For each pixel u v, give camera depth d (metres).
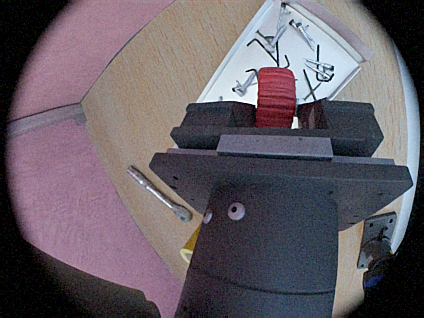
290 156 0.052
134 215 0.652
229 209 0.053
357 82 0.195
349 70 0.194
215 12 0.241
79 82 0.394
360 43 0.147
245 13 0.224
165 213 0.531
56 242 0.387
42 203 0.383
